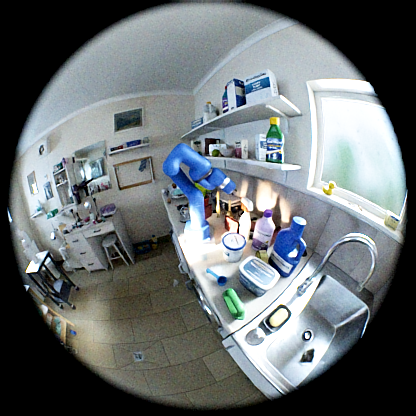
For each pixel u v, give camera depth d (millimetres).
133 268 1399
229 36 273
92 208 1241
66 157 764
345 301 174
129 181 1439
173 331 706
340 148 322
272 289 370
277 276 337
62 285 480
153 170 1559
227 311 320
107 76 409
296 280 371
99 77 354
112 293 946
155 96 1130
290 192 605
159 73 709
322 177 487
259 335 202
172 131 1469
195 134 1357
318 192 446
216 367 372
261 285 320
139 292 1069
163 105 1245
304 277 370
